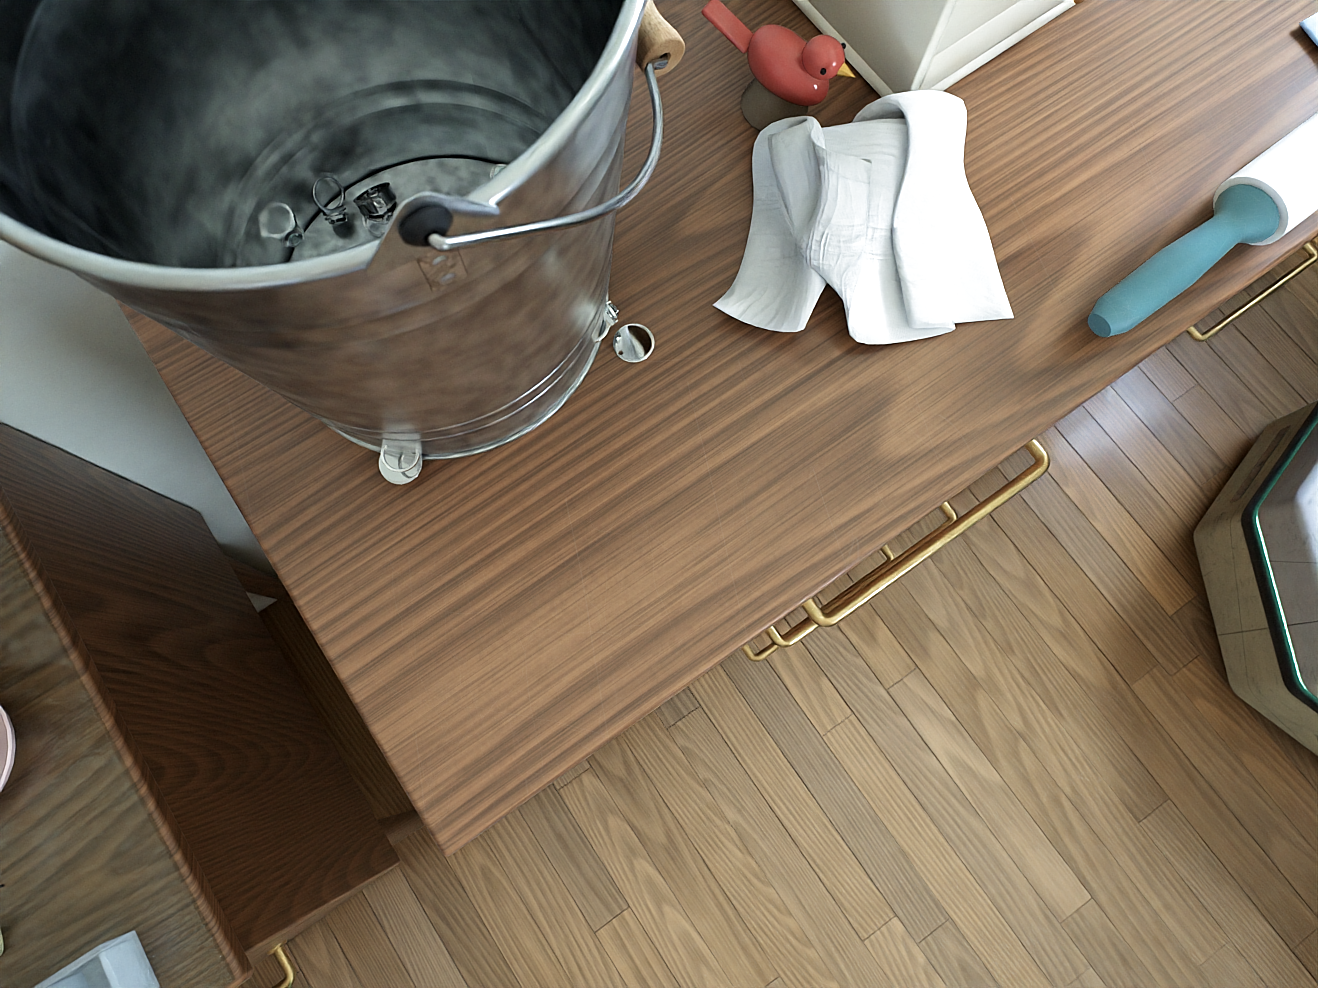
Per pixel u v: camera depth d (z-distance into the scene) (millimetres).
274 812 725
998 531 1344
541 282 353
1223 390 1400
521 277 333
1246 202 525
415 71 509
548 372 460
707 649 495
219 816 641
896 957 1195
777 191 560
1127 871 1221
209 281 257
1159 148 576
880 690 1285
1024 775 1253
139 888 543
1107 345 541
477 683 491
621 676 492
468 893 1218
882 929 1204
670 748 1266
